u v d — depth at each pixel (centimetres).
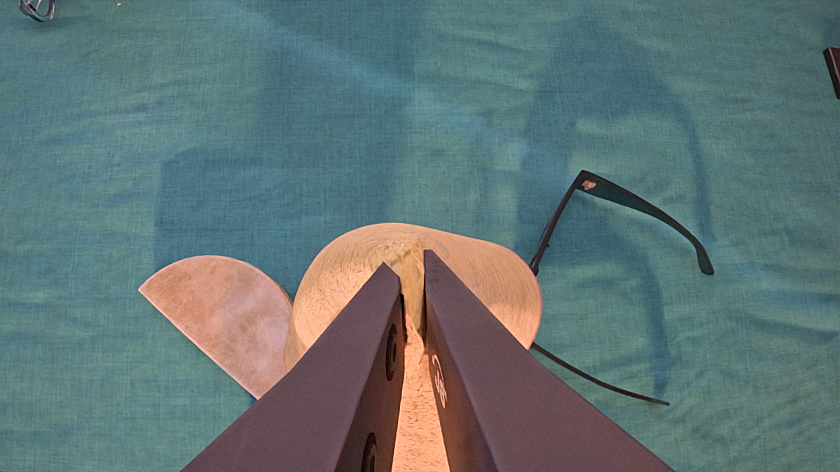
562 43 48.1
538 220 43.7
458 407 6.7
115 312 39.1
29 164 41.2
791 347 43.0
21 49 43.6
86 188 41.1
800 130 48.5
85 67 43.7
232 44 45.3
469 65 46.7
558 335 41.6
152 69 44.1
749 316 43.4
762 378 42.1
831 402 42.1
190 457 37.1
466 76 46.4
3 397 36.6
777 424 41.3
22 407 36.6
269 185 42.5
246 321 37.1
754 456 40.5
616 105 47.0
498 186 44.1
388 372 7.6
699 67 49.0
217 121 43.5
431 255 9.6
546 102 46.4
